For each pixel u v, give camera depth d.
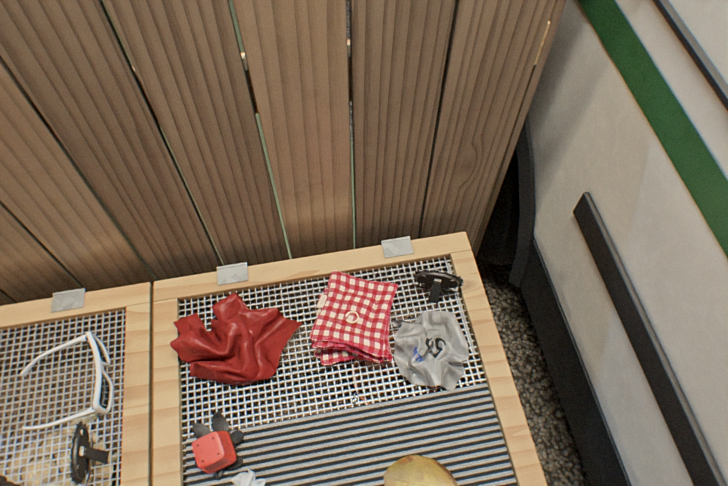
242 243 1.151
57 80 0.732
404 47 0.792
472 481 0.953
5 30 0.659
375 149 0.972
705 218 0.779
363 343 0.985
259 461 0.967
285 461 0.967
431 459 0.965
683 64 0.778
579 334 1.230
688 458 0.886
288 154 0.941
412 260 1.160
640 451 1.054
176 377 1.029
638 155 0.914
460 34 0.791
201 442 0.905
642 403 1.021
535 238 1.387
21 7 0.639
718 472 0.832
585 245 1.139
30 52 0.690
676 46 0.787
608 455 1.185
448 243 1.174
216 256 1.178
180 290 1.117
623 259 1.008
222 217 1.060
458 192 1.137
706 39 0.729
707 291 0.803
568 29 1.071
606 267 1.043
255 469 0.961
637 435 1.056
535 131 1.289
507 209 1.520
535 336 1.856
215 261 1.191
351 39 0.767
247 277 1.130
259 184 0.996
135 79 0.760
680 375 0.896
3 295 1.151
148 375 1.031
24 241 1.010
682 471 0.932
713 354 0.811
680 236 0.842
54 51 0.695
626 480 1.125
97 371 0.985
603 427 1.187
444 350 1.040
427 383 1.012
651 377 0.953
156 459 0.958
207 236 1.109
